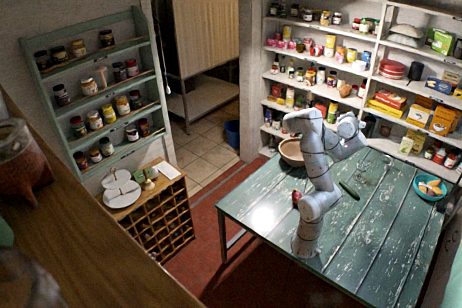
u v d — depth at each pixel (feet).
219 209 5.977
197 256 7.748
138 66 5.599
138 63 5.568
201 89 14.404
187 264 7.547
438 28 5.697
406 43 5.733
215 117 13.612
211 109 12.921
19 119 1.210
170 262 7.596
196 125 13.092
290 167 6.887
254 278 7.181
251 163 10.870
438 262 6.408
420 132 6.901
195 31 10.191
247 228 5.582
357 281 4.490
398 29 5.745
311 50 7.533
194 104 13.138
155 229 6.814
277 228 5.472
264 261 7.576
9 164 1.095
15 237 1.130
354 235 5.249
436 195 5.886
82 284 0.973
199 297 6.788
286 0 8.036
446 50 5.305
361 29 6.317
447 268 5.376
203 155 11.324
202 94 13.942
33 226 1.185
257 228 5.489
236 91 14.112
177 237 7.537
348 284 4.461
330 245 5.105
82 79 4.648
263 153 10.807
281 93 9.577
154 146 6.867
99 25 4.561
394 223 5.409
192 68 10.863
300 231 4.666
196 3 9.630
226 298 6.760
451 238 6.287
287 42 8.284
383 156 6.758
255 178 6.613
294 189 5.824
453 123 6.010
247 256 7.719
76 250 1.093
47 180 1.388
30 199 1.225
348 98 7.577
